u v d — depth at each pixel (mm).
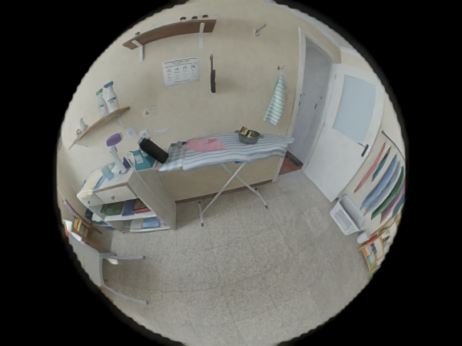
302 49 437
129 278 470
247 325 303
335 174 1132
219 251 897
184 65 455
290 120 974
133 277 502
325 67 743
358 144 700
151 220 962
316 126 1417
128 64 270
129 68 297
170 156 605
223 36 361
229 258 843
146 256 739
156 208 774
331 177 1209
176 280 625
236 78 614
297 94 777
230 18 238
